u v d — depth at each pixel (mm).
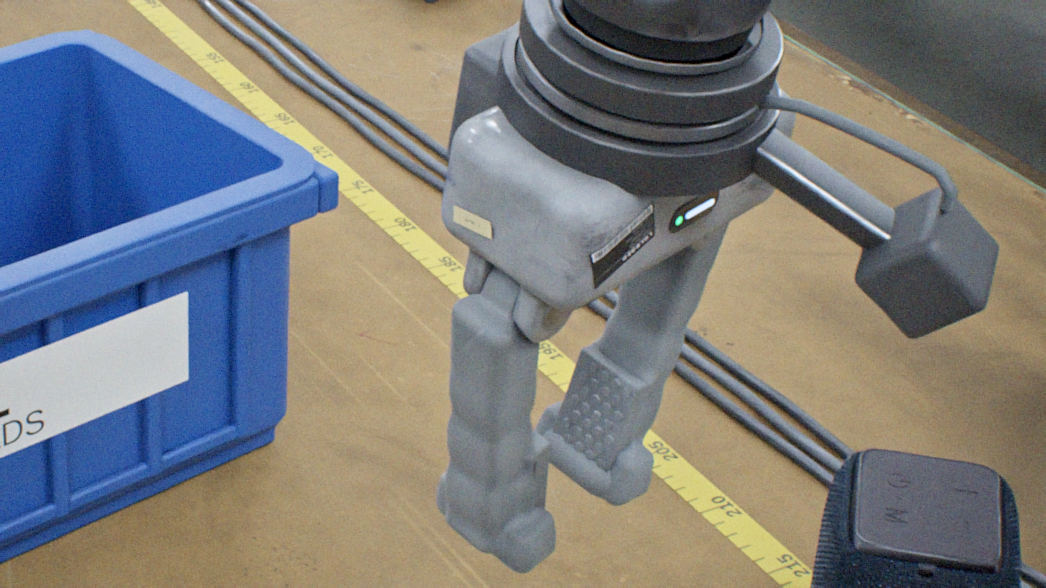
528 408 562
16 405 903
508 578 958
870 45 3672
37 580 947
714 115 503
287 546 974
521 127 520
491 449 563
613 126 506
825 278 1197
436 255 1207
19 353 902
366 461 1033
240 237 943
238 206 936
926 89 3524
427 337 1132
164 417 974
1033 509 1013
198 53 1432
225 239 938
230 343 984
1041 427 1074
